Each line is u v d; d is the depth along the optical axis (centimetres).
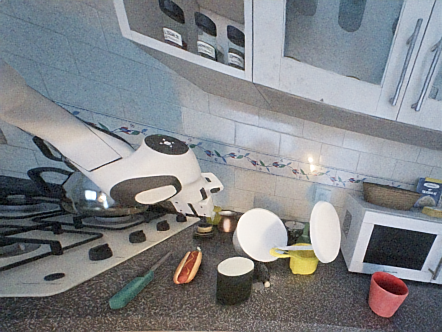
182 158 43.0
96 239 60.8
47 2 70.0
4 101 24.6
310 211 100.3
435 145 83.6
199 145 85.2
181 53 49.1
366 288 64.6
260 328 45.5
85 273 49.3
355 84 53.8
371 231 64.7
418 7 49.8
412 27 50.9
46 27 71.7
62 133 37.3
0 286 43.9
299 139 87.2
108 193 39.3
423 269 72.3
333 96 54.3
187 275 50.6
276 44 49.6
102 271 50.9
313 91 53.5
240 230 57.4
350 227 76.7
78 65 74.8
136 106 79.3
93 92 77.4
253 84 53.4
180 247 66.4
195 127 82.8
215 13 70.3
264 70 51.1
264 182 92.9
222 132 84.0
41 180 66.2
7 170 85.1
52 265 50.4
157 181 41.8
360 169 94.4
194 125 82.5
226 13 68.4
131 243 63.0
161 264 56.9
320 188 94.4
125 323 41.4
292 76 52.0
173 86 77.7
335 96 54.3
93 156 39.1
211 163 88.1
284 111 77.2
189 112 80.8
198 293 49.0
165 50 48.8
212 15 70.4
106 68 75.2
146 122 81.2
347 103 55.2
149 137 41.2
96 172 38.7
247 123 83.5
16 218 64.6
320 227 47.4
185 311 43.8
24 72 75.2
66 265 50.9
